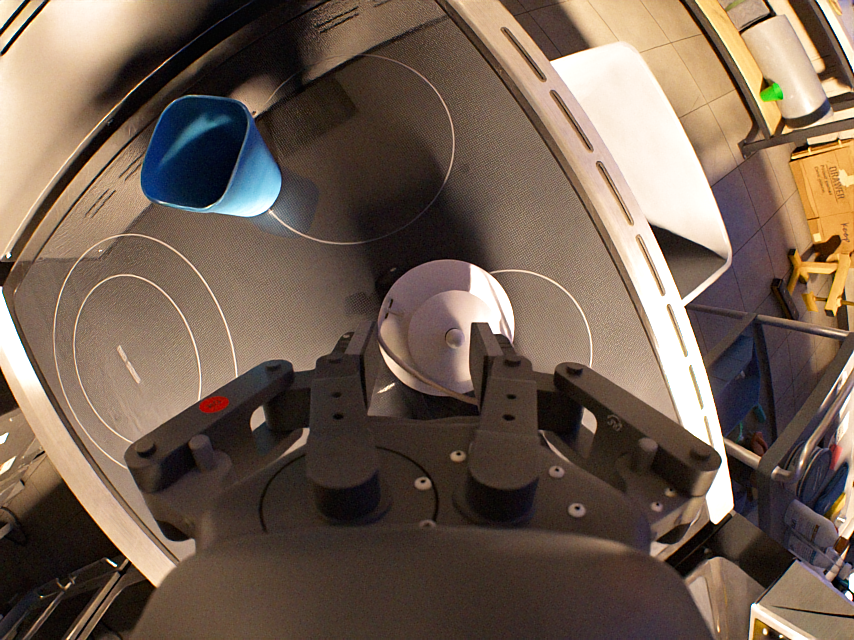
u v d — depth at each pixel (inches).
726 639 18.05
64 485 44.39
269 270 10.44
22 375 9.16
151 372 10.38
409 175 10.50
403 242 10.77
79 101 7.81
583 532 2.03
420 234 10.78
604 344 11.94
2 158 6.27
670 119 22.64
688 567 15.49
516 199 10.93
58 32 4.71
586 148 10.43
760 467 18.05
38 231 8.87
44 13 3.71
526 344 11.62
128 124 8.95
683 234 28.76
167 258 9.96
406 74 9.99
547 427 4.30
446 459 2.81
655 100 22.76
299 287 10.61
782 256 53.79
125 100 9.78
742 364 28.16
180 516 2.27
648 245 11.14
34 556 45.08
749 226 51.70
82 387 10.06
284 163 10.02
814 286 56.50
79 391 10.06
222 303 10.40
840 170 40.52
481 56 10.12
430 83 10.12
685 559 16.14
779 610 9.03
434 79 10.11
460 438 3.07
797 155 49.20
